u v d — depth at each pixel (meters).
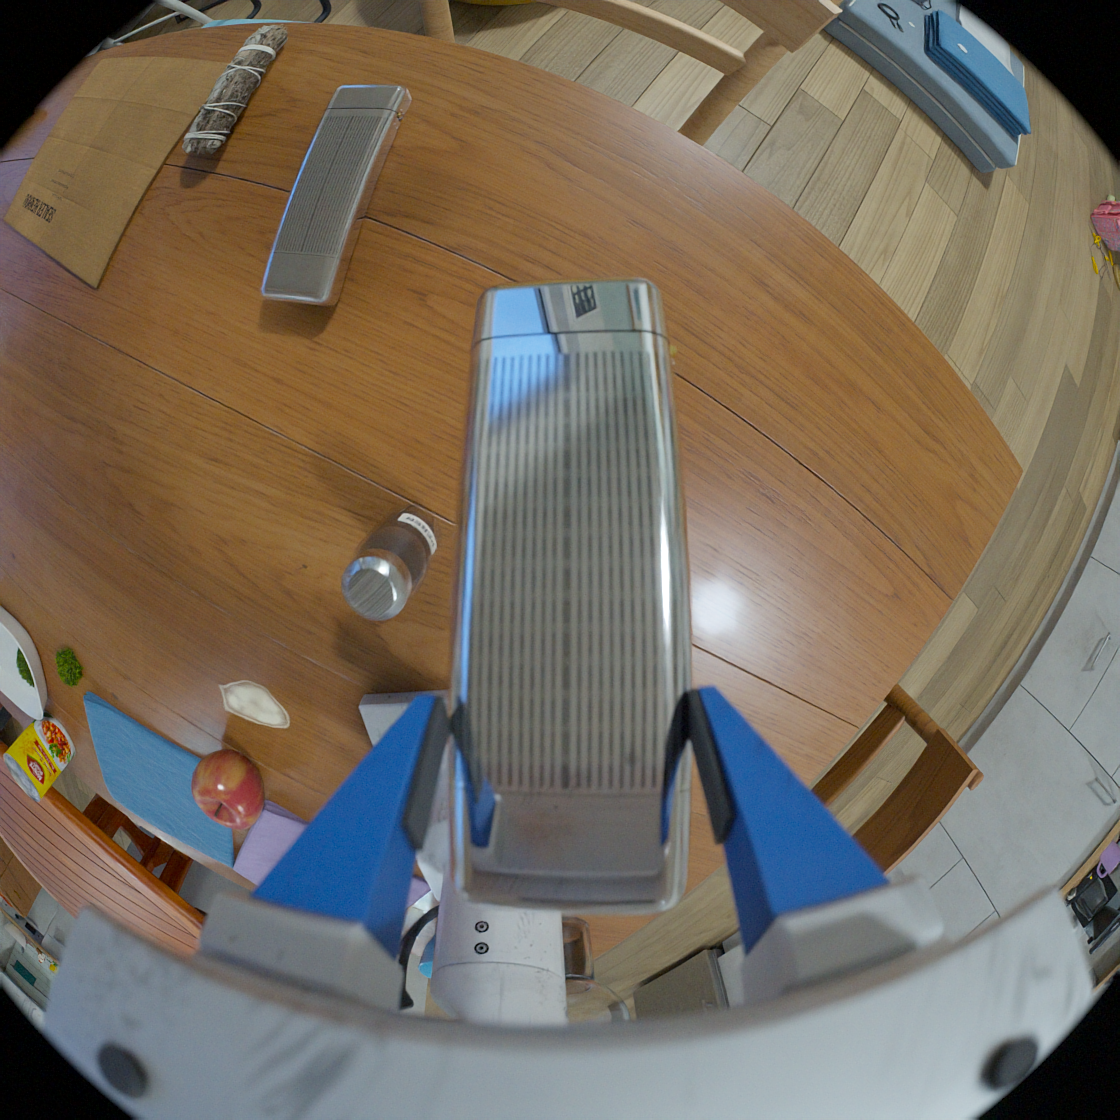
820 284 0.266
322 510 0.312
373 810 0.070
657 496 0.104
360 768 0.079
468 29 0.629
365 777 0.077
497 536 0.106
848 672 0.381
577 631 0.100
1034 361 0.936
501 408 0.112
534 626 0.101
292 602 0.336
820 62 0.638
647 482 0.105
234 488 0.302
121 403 0.269
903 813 0.453
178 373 0.267
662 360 0.113
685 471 0.313
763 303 0.272
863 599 0.354
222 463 0.295
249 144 0.207
